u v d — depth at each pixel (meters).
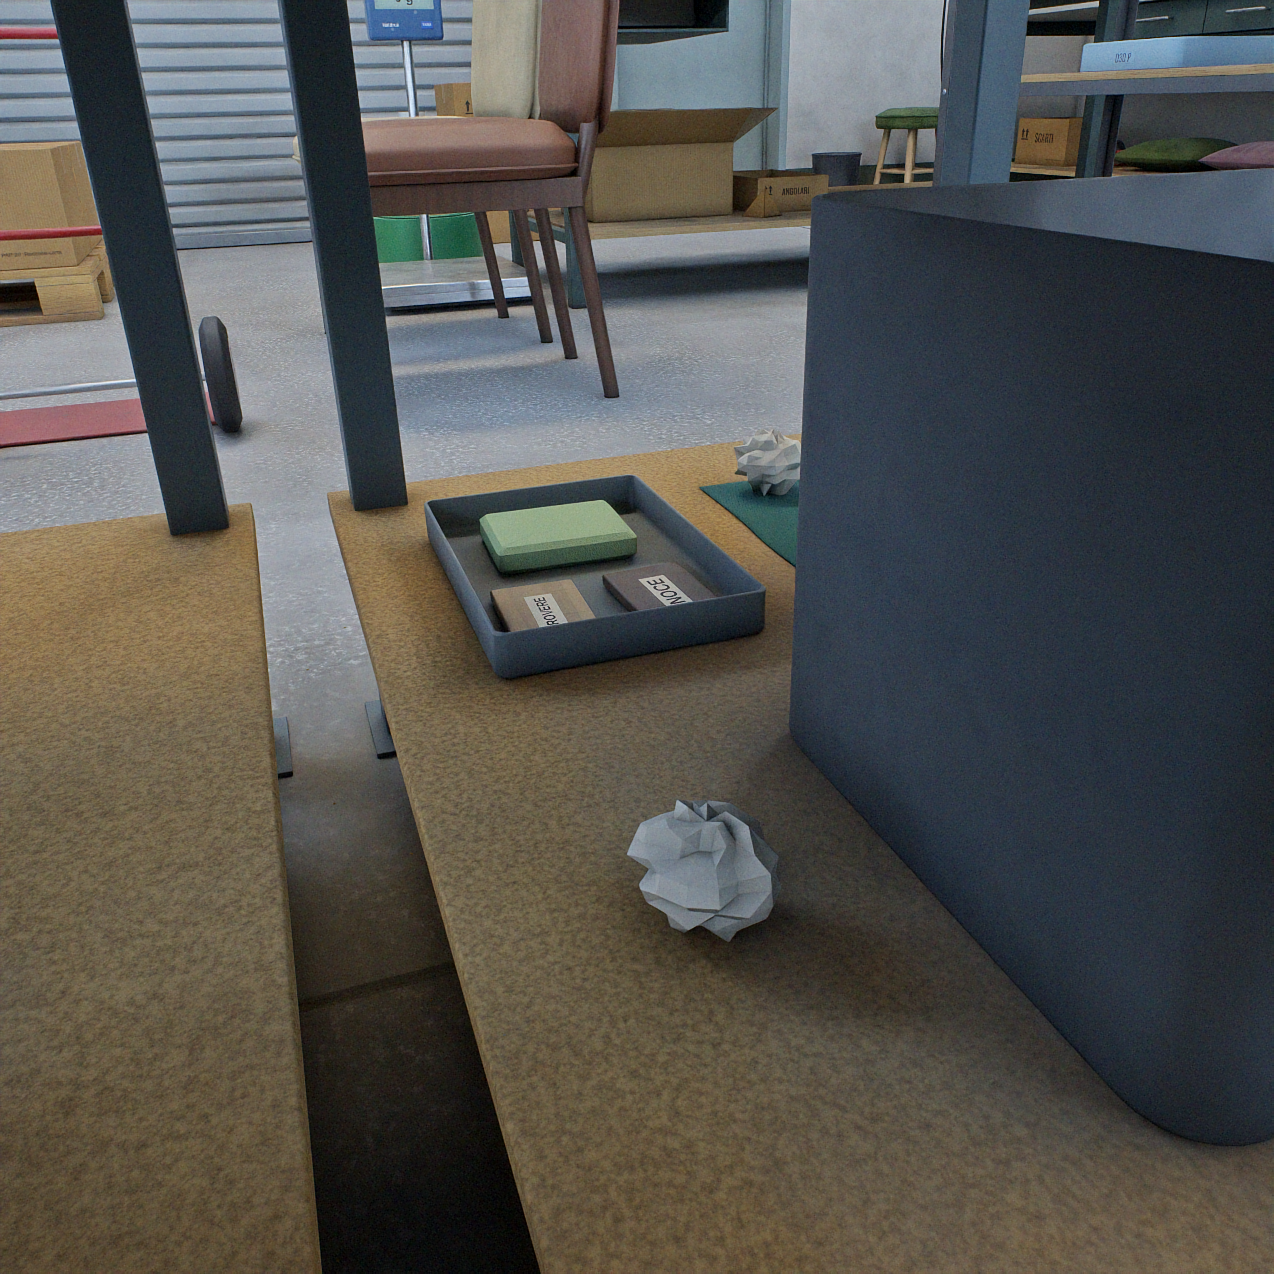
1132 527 0.303
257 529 1.495
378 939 0.751
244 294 3.423
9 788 0.535
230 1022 0.394
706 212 3.273
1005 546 0.359
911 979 0.405
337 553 1.407
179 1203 0.329
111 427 1.970
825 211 0.433
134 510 1.579
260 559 1.394
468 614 0.686
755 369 2.304
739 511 0.865
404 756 0.553
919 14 5.279
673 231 3.035
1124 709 0.318
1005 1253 0.309
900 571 0.424
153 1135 0.351
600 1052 0.378
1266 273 0.250
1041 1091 0.358
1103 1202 0.322
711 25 2.992
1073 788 0.346
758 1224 0.318
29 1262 0.313
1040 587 0.345
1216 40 2.246
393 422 0.872
